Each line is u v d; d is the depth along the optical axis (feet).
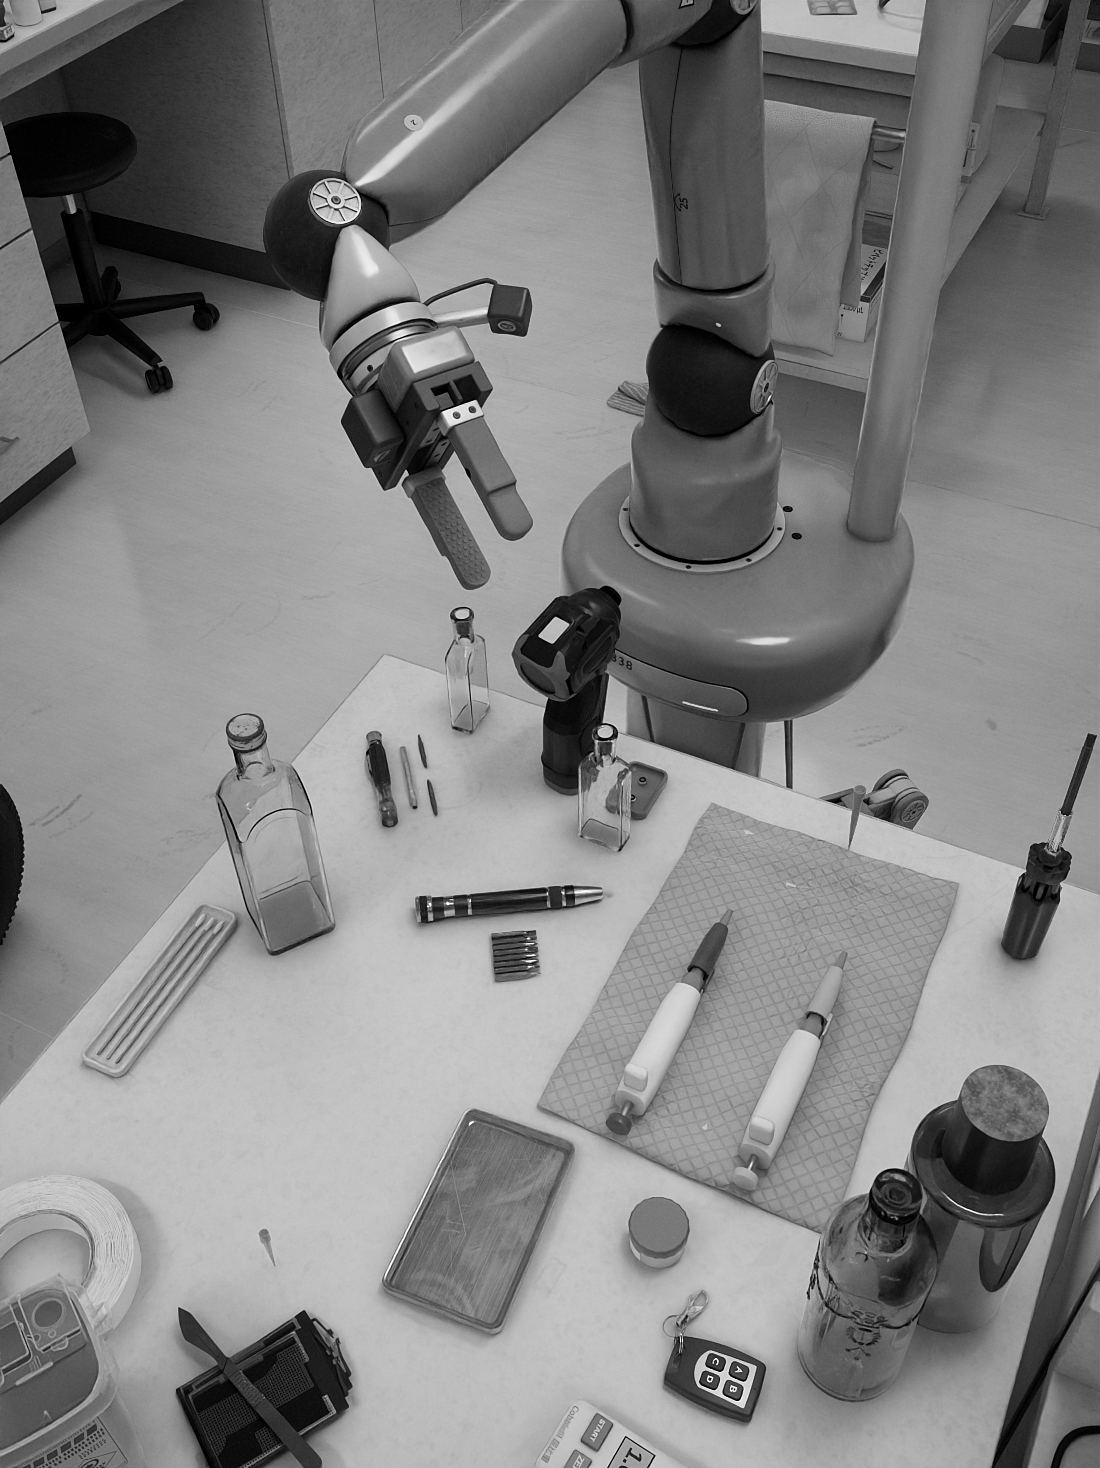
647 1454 2.989
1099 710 8.206
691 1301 3.284
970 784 7.835
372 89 11.561
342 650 8.707
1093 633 8.661
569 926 4.048
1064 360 10.780
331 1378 3.158
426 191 3.000
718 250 4.081
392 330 2.882
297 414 10.507
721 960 3.940
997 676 8.420
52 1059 3.784
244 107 10.791
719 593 4.745
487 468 2.797
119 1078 3.740
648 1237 3.315
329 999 3.896
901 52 7.794
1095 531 9.345
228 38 10.460
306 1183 3.523
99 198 12.065
